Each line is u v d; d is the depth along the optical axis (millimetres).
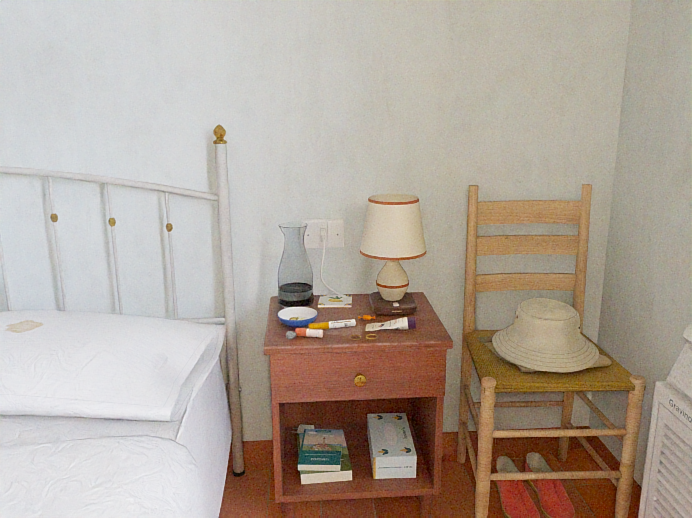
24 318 1461
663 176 1589
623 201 1790
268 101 1715
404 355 1513
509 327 1714
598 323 1957
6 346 1315
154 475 1053
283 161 1759
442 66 1725
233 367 1835
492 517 1736
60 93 1671
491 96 1756
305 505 1790
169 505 1008
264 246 1817
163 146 1725
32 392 1216
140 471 1053
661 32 1582
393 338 1517
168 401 1218
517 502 1724
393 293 1698
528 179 1824
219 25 1657
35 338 1346
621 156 1795
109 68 1664
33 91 1665
